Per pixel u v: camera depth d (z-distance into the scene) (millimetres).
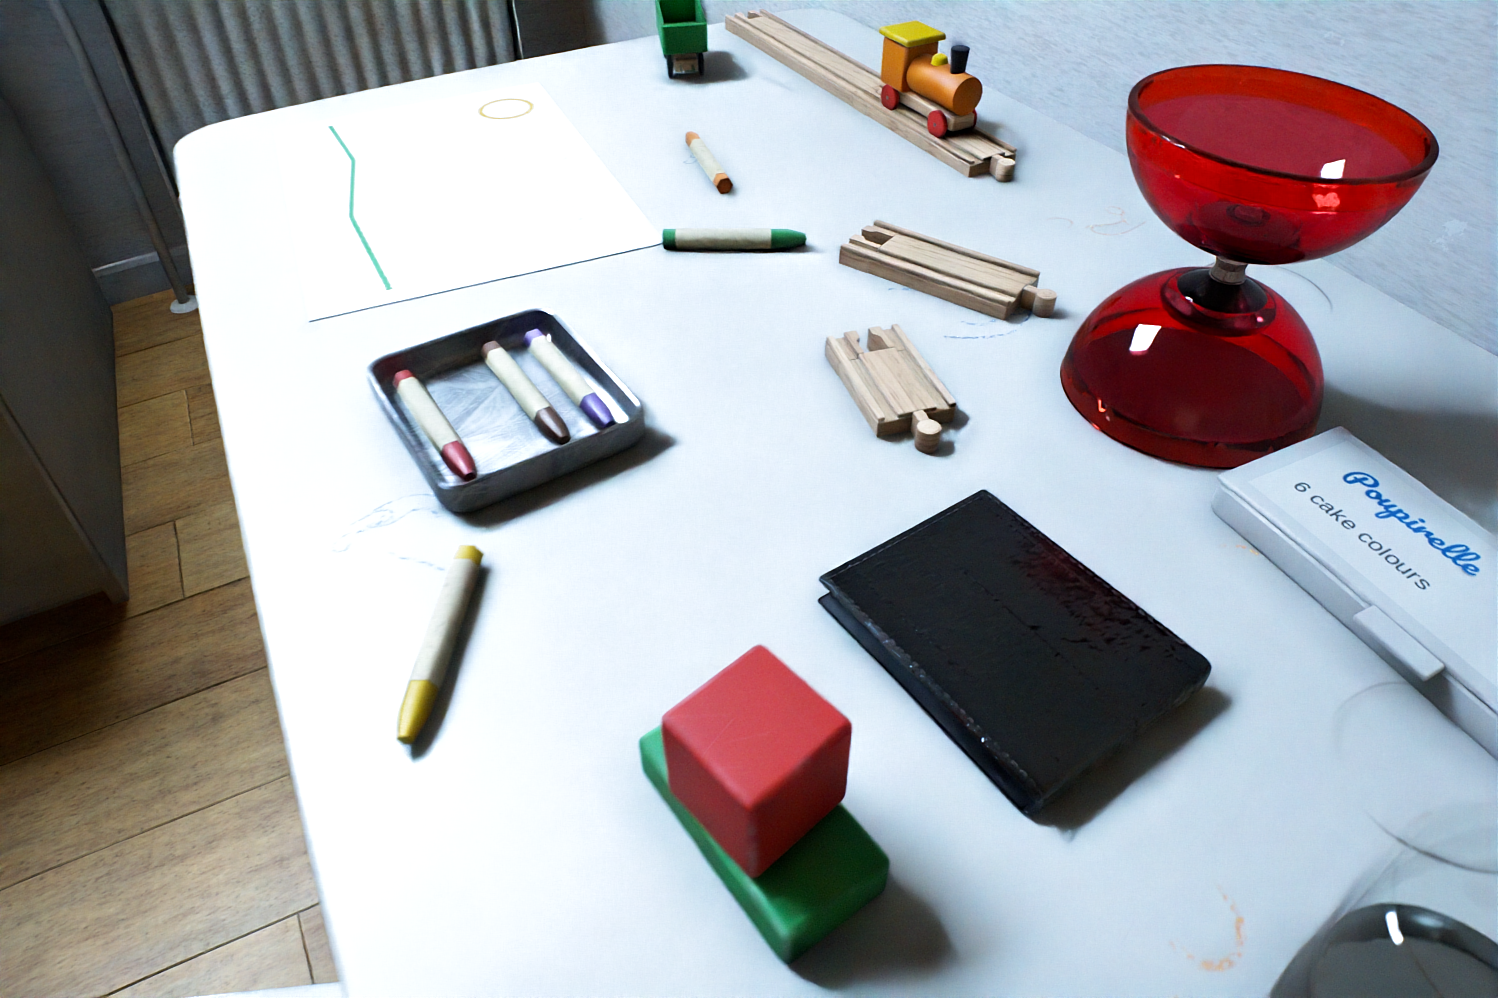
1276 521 378
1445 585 350
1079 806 310
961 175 654
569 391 461
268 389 484
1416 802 307
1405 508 381
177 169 687
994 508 391
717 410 467
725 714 267
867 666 352
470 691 347
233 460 444
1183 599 374
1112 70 688
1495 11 466
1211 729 331
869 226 578
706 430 456
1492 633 333
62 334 1137
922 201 627
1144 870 294
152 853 825
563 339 500
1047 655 336
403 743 326
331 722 338
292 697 346
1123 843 301
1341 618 361
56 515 928
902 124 697
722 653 357
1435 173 512
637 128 721
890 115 705
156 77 1258
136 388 1336
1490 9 467
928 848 300
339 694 346
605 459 441
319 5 1308
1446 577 353
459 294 549
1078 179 646
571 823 308
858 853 279
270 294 552
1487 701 313
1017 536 379
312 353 507
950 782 317
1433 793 309
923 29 682
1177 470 429
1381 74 520
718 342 511
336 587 385
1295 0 549
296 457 445
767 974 273
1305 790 312
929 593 357
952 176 653
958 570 366
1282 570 382
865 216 613
